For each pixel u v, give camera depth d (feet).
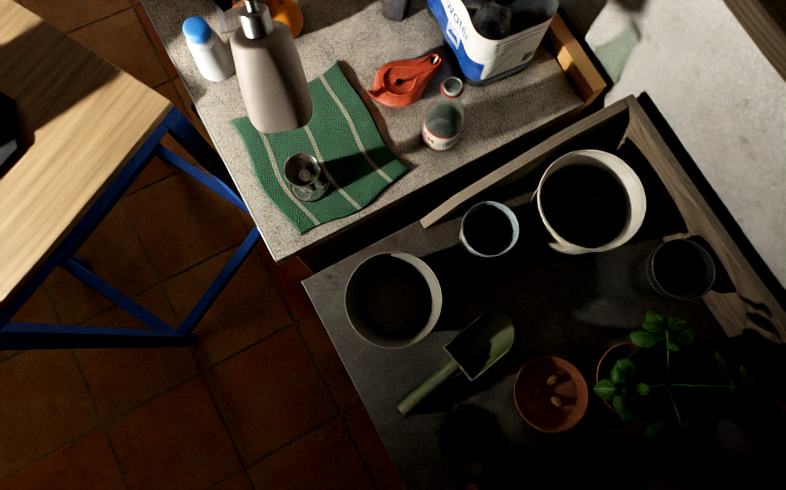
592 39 2.805
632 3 2.432
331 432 5.344
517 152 3.234
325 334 5.533
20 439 5.289
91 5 6.226
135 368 5.434
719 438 2.602
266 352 5.487
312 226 2.724
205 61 2.708
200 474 5.246
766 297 2.427
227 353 5.477
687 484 2.652
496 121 2.872
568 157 2.668
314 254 3.011
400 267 2.785
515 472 2.645
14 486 5.210
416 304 2.786
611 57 2.741
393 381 2.719
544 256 2.863
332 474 5.267
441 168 2.814
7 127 2.711
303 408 5.384
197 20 2.558
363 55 2.934
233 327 5.530
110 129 2.751
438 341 2.763
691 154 2.560
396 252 2.630
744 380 2.280
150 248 5.677
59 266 5.622
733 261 2.465
